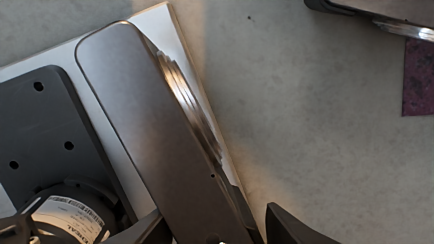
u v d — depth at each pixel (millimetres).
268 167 258
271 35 232
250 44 235
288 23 230
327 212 265
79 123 235
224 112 248
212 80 243
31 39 242
